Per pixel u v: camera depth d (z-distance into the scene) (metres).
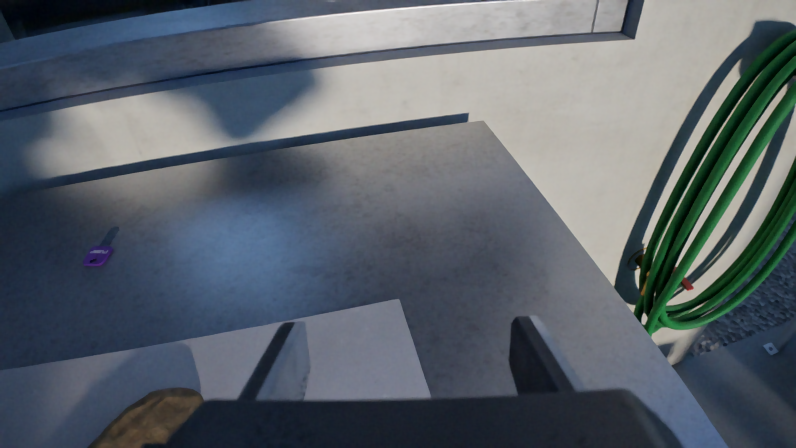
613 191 0.753
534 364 0.129
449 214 0.429
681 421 0.272
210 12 0.516
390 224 0.419
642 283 0.893
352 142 0.527
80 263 0.384
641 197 0.782
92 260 0.386
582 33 0.583
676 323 0.925
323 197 0.450
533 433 0.084
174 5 2.687
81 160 0.494
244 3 0.539
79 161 0.494
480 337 0.326
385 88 0.539
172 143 0.513
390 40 0.529
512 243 0.398
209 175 0.482
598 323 0.332
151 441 0.257
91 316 0.340
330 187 0.462
